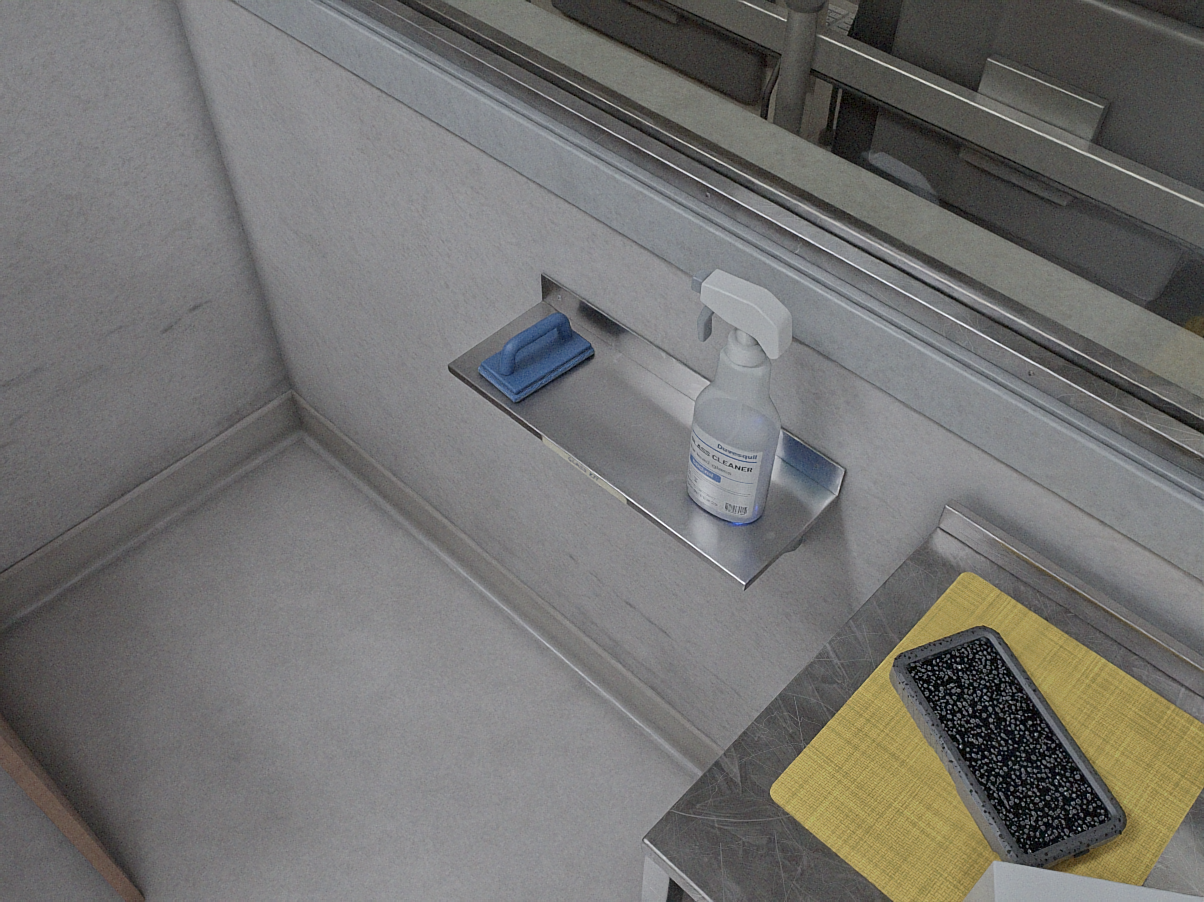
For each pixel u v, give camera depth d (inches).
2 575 72.78
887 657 35.30
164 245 68.56
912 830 31.66
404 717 70.98
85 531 76.12
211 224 70.31
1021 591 37.04
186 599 76.64
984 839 31.50
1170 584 34.54
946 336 35.73
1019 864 30.27
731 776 32.77
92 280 66.15
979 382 34.81
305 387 81.23
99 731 70.23
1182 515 32.17
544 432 45.72
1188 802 32.25
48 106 58.60
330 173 59.18
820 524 45.76
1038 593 36.99
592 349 48.45
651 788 68.00
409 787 67.95
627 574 61.04
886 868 30.96
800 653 52.71
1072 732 33.66
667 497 43.55
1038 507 36.64
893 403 38.72
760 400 38.25
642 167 41.58
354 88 52.50
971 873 30.88
